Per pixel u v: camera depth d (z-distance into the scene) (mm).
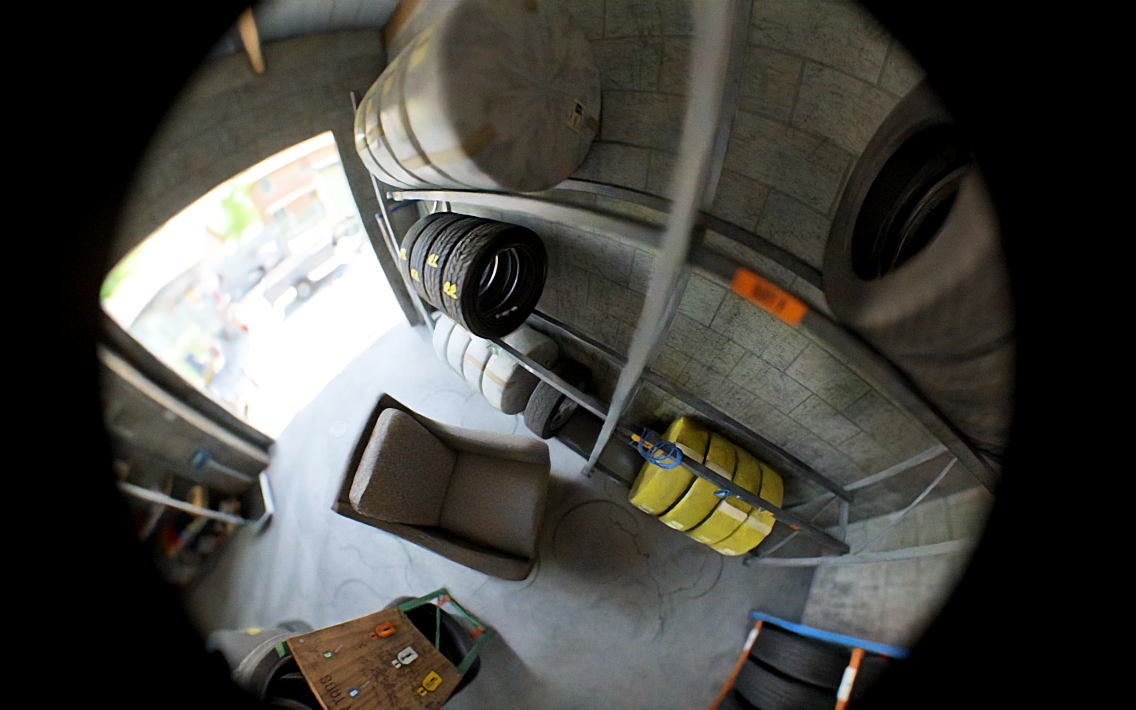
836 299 290
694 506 935
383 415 924
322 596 710
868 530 561
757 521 777
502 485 1180
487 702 471
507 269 1491
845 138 209
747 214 597
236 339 2673
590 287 1332
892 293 133
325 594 732
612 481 1591
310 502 1204
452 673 380
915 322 99
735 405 1137
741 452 1056
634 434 946
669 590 1024
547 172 617
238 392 1789
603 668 681
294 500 1161
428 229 1067
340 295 3258
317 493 1278
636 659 705
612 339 1492
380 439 847
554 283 1496
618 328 1400
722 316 918
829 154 275
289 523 1005
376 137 459
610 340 1509
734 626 723
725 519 853
